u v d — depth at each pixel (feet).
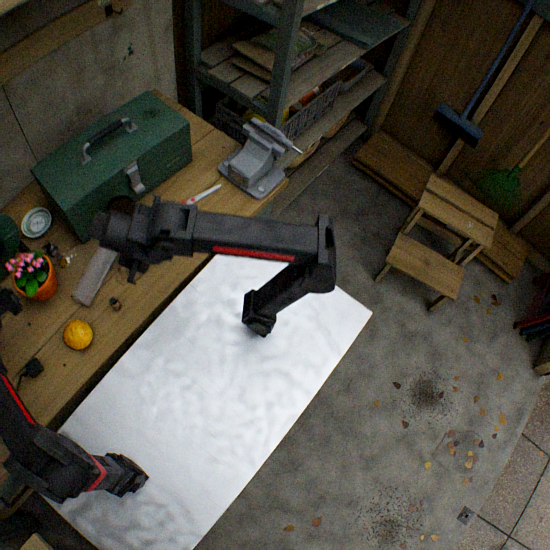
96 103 3.723
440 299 6.431
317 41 4.452
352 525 5.315
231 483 2.825
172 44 4.008
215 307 3.355
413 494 5.591
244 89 4.304
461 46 5.588
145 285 3.372
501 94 5.749
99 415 2.878
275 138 3.656
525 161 5.885
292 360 3.266
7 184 3.360
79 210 3.085
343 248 7.105
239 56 4.409
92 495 2.620
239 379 3.150
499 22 4.810
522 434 6.188
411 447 5.889
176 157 3.671
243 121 5.060
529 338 6.783
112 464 2.225
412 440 5.935
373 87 6.499
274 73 3.777
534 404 6.417
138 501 2.665
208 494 2.768
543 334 6.436
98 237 2.232
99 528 2.522
